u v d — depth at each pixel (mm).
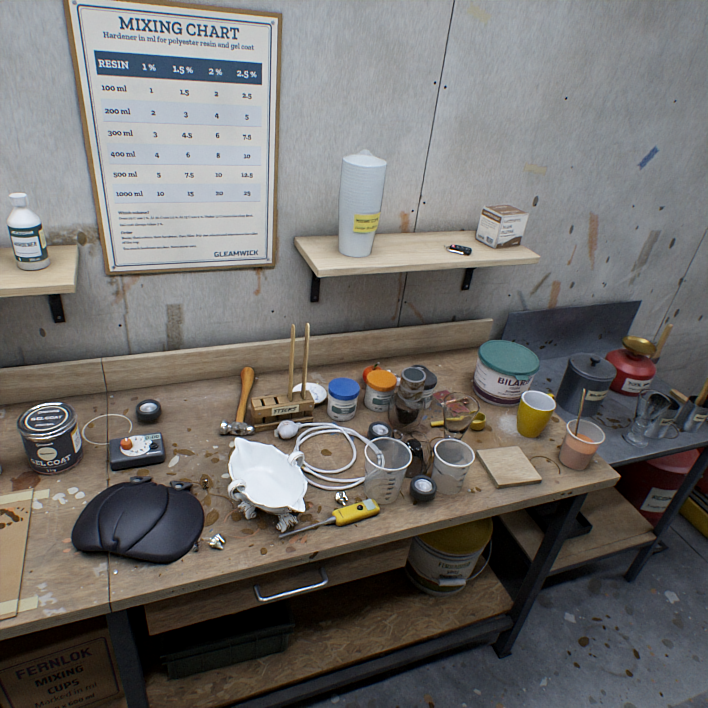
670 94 1609
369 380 1458
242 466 1196
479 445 1418
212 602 1114
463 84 1372
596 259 1882
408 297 1686
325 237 1454
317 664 1577
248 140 1259
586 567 2225
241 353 1526
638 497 2222
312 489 1232
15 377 1335
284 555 1080
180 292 1415
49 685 1302
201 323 1486
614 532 2026
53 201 1194
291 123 1279
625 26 1439
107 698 1429
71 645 1258
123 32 1066
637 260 1957
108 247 1282
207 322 1490
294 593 1127
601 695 1801
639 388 1846
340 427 1408
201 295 1440
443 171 1488
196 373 1511
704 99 1663
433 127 1408
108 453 1262
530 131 1514
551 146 1565
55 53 1053
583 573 2199
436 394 1583
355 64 1256
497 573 2157
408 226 1545
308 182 1372
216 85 1174
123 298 1370
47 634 1249
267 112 1240
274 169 1317
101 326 1391
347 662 1591
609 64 1484
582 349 2058
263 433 1372
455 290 1737
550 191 1652
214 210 1321
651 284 2058
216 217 1332
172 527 1060
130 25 1064
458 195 1547
